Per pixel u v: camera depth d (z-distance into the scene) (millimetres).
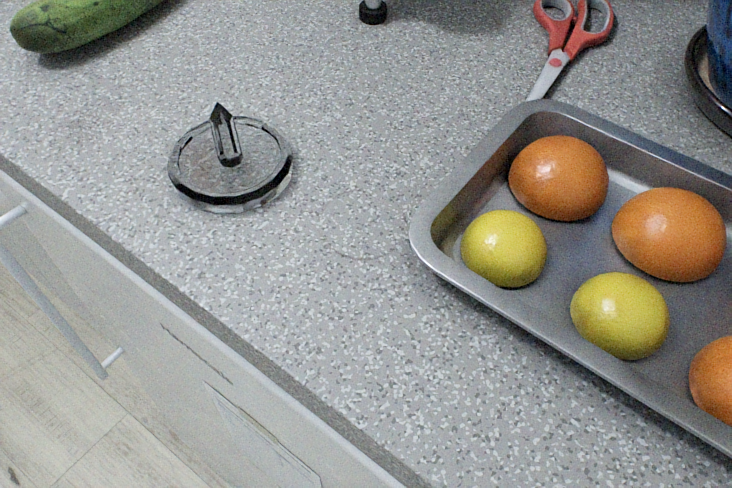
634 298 363
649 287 372
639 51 563
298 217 439
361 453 395
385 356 374
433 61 550
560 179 421
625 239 413
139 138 484
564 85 533
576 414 355
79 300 1077
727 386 338
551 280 407
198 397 667
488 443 344
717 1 451
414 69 543
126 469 1202
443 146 485
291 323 387
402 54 555
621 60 555
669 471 337
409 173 467
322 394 359
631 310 360
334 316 390
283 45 560
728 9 437
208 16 584
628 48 566
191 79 528
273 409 461
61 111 500
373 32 575
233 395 528
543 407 357
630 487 331
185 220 435
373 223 437
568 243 426
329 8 597
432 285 406
